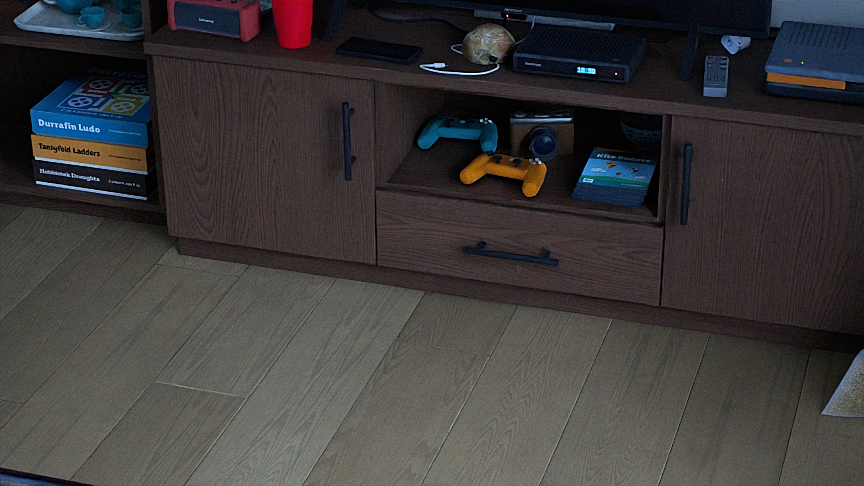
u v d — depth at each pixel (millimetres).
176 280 3642
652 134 3521
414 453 3090
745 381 3282
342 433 3146
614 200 3368
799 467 3041
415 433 3144
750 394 3243
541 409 3207
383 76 3325
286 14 3373
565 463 3059
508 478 3022
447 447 3105
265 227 3578
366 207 3483
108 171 3786
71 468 3061
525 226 3393
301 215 3538
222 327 3474
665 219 3317
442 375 3311
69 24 3736
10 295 3594
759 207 3225
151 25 3573
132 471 3052
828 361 3340
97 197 3808
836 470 3032
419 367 3337
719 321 3416
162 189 3747
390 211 3470
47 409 3225
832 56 3183
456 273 3489
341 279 3637
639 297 3387
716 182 3229
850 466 3042
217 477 3034
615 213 3344
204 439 3134
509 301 3541
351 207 3493
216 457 3086
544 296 3510
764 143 3165
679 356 3361
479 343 3411
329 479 3025
